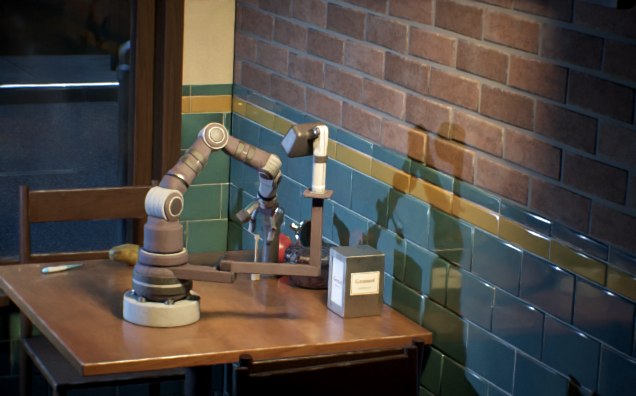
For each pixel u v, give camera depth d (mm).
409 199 3907
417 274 3888
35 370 4823
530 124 3412
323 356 3298
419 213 3865
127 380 4341
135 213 4712
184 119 4845
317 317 3897
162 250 3771
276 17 4574
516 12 3444
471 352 3675
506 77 3491
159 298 3776
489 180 3572
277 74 4590
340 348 3732
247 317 3872
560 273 3332
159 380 4373
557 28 3303
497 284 3558
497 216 3547
